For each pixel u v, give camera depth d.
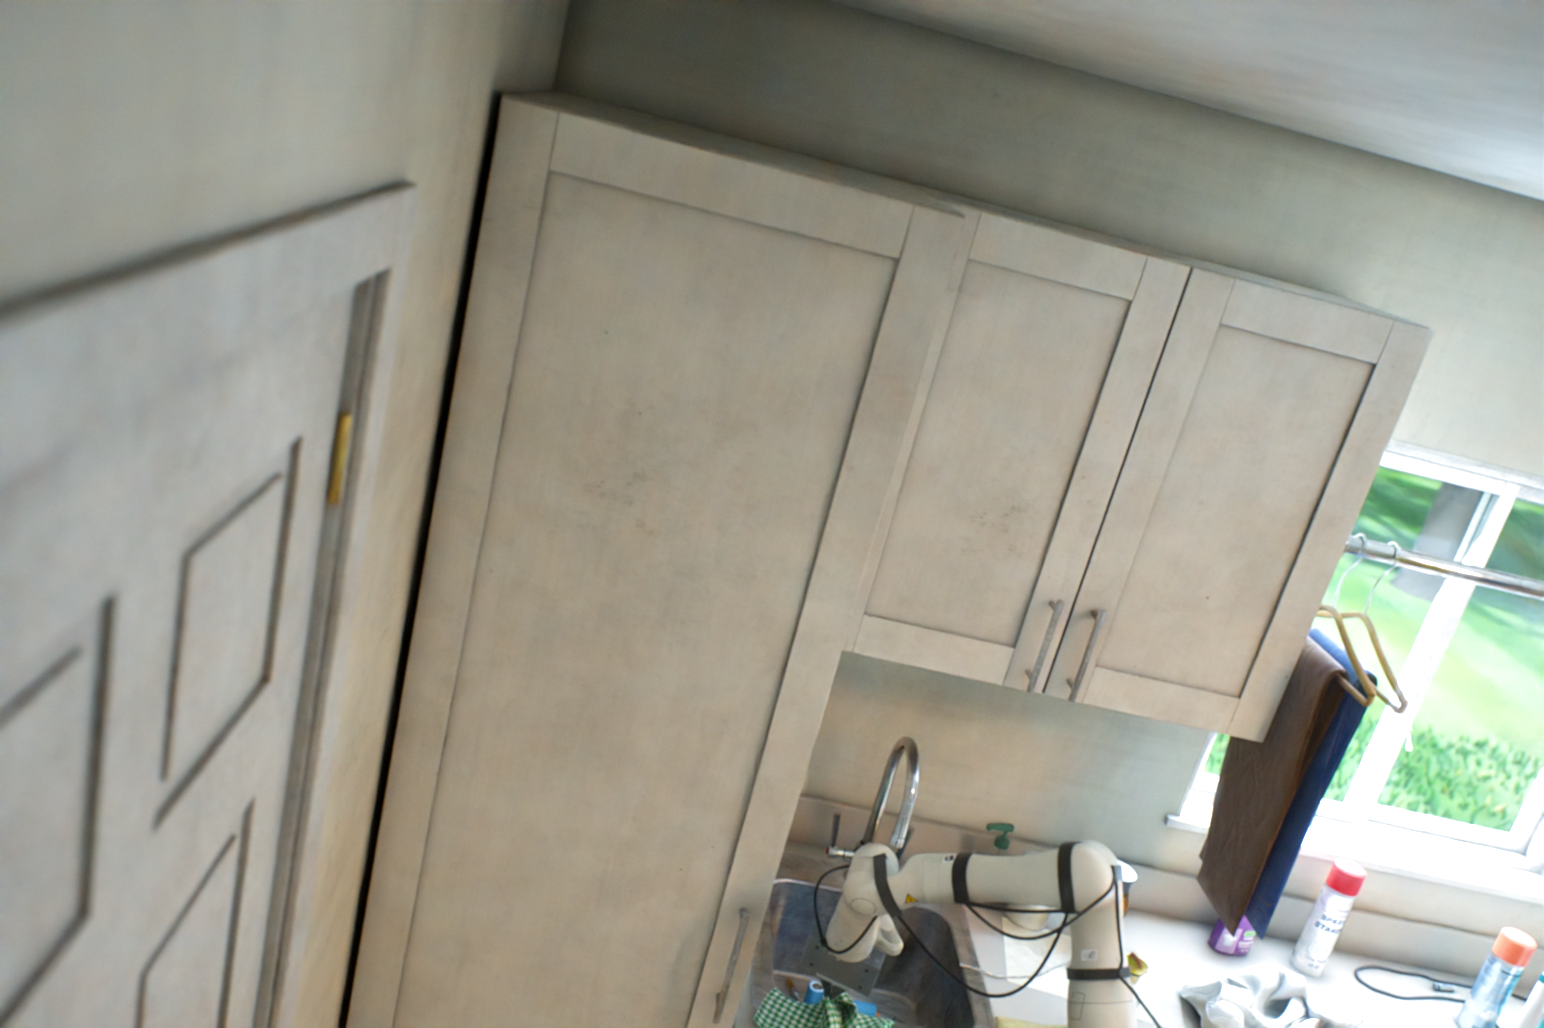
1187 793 2.691
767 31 2.163
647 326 1.714
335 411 1.226
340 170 1.019
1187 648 2.232
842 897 1.984
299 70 0.870
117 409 0.659
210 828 1.112
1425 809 5.948
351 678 1.538
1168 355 2.047
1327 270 2.330
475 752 1.921
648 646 1.871
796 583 1.845
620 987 2.073
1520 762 6.908
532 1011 2.083
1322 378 2.076
